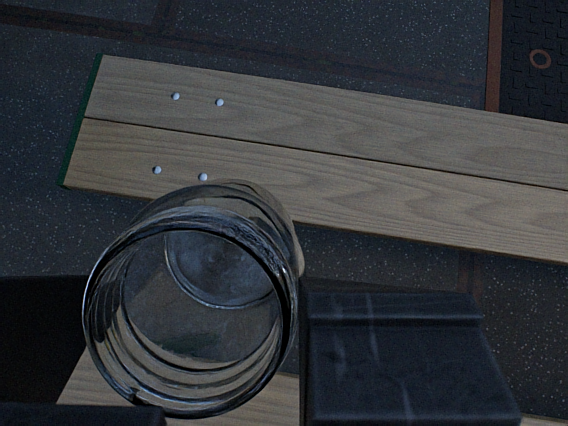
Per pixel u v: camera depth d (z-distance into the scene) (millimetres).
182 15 1321
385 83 1274
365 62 1291
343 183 699
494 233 683
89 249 1134
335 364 55
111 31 1303
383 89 1269
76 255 1129
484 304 1116
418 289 74
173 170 700
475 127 729
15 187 1173
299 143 716
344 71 1281
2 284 97
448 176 706
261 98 735
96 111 724
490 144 722
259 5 1335
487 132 727
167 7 1328
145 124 720
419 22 1331
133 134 715
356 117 729
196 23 1315
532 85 1279
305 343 68
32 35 1296
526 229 686
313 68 1282
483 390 52
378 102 737
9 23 1306
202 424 333
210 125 721
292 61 1287
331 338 59
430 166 710
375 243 1152
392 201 693
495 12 1343
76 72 1266
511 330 1101
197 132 719
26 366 105
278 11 1331
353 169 706
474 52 1307
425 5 1347
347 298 63
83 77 1262
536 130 730
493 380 53
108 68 745
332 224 682
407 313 60
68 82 1257
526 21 1339
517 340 1095
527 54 1308
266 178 699
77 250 1133
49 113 1231
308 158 709
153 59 1281
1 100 1239
